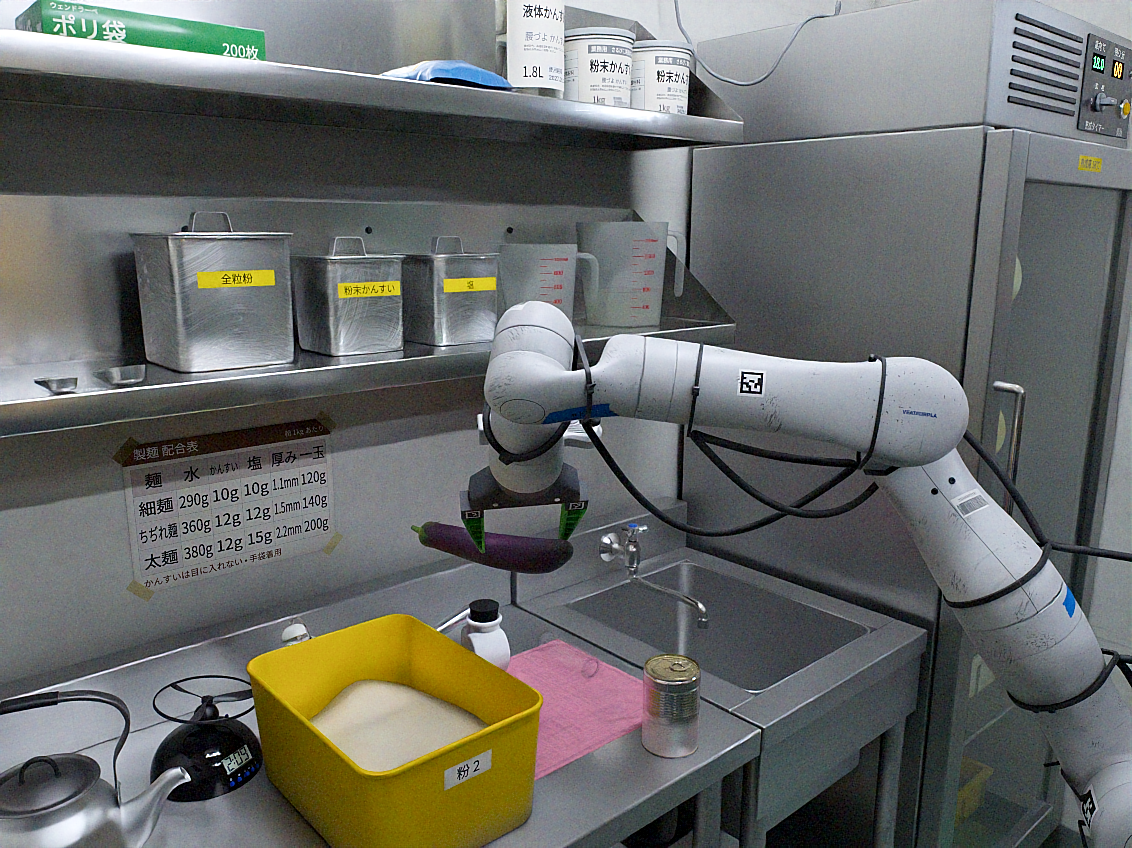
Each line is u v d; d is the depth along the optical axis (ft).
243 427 4.216
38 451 3.657
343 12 4.198
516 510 5.436
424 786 2.941
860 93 4.912
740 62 5.467
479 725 3.575
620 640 4.829
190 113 3.824
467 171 4.811
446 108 3.683
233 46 3.296
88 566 3.857
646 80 4.855
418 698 3.833
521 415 2.408
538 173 5.132
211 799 3.471
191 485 4.091
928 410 2.323
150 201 3.774
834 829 5.740
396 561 4.915
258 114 4.015
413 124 4.538
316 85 3.304
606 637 4.864
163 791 2.874
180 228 3.871
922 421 2.324
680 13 5.676
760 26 6.208
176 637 4.114
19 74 3.394
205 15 3.798
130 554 3.966
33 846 2.590
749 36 5.393
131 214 3.733
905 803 5.321
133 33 3.070
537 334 2.408
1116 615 6.366
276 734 3.388
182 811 3.399
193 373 3.350
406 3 4.403
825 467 5.415
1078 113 5.188
